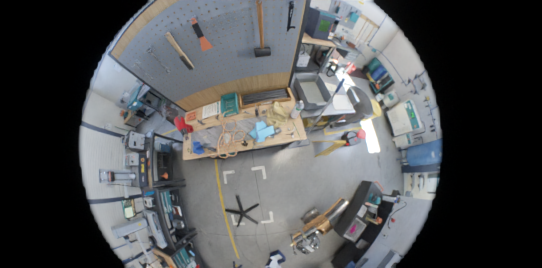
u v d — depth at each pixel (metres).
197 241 1.368
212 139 0.809
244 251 1.306
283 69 0.619
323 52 1.629
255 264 1.214
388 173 1.312
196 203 1.552
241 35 0.335
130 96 1.333
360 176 1.422
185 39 0.257
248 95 0.834
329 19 0.624
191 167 1.696
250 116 0.825
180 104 0.753
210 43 0.336
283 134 0.777
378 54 1.121
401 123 1.056
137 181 0.719
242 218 1.463
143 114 1.841
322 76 1.919
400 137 1.192
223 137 0.784
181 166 1.715
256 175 1.598
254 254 1.281
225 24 0.256
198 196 1.578
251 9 0.202
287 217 1.419
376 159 1.436
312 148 1.617
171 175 1.386
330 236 1.238
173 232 1.229
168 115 1.575
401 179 1.169
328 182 1.479
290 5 0.169
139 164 0.794
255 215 1.464
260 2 0.153
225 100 0.874
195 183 1.630
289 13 0.210
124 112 1.416
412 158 0.757
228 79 0.639
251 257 1.265
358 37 0.967
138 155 0.799
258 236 1.373
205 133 0.825
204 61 0.435
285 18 0.252
